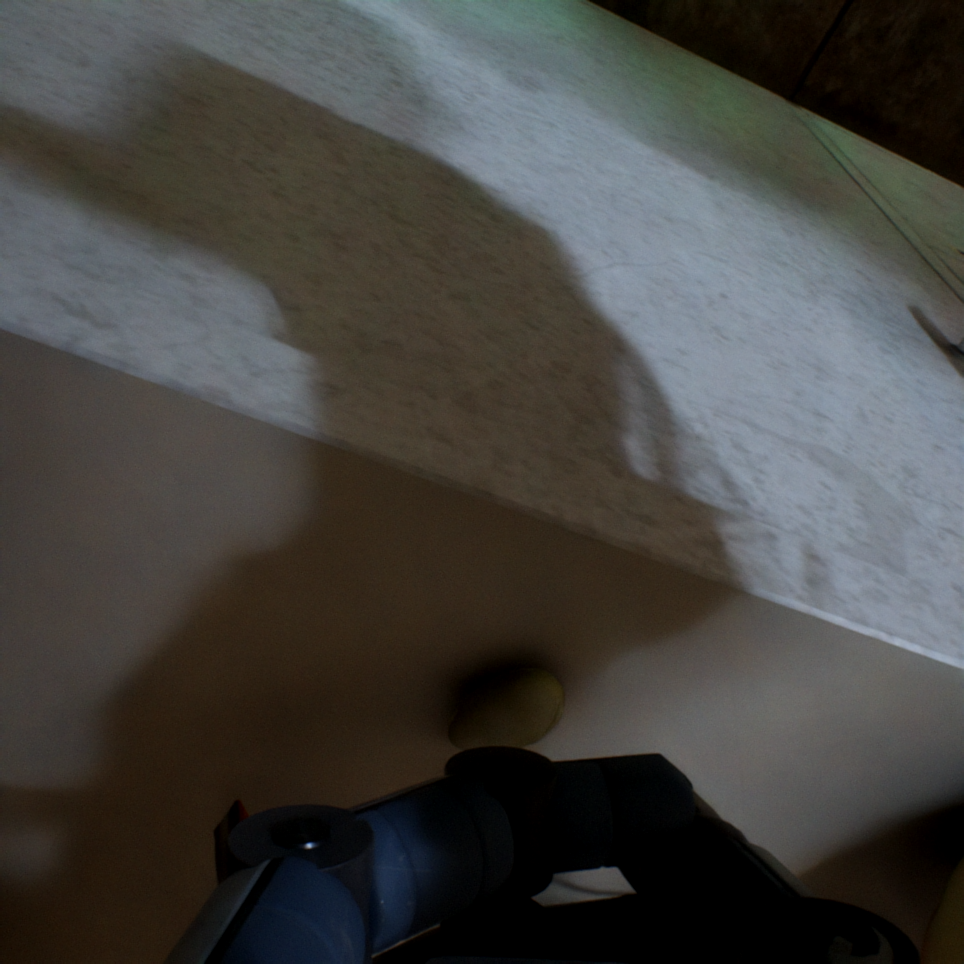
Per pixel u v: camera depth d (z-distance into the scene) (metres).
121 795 0.246
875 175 0.795
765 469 0.297
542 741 0.239
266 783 0.245
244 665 0.223
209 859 0.260
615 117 0.567
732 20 0.968
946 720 0.238
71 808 0.248
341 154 0.347
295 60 0.405
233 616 0.215
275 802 0.248
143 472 0.195
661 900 0.152
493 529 0.204
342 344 0.250
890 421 0.375
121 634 0.217
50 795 0.245
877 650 0.225
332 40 0.448
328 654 0.222
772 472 0.298
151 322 0.196
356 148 0.358
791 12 0.966
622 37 0.791
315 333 0.248
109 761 0.239
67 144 0.269
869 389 0.392
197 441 0.191
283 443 0.192
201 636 0.218
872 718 0.237
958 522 0.328
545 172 0.431
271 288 0.256
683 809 0.154
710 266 0.428
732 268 0.439
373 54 0.459
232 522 0.202
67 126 0.277
